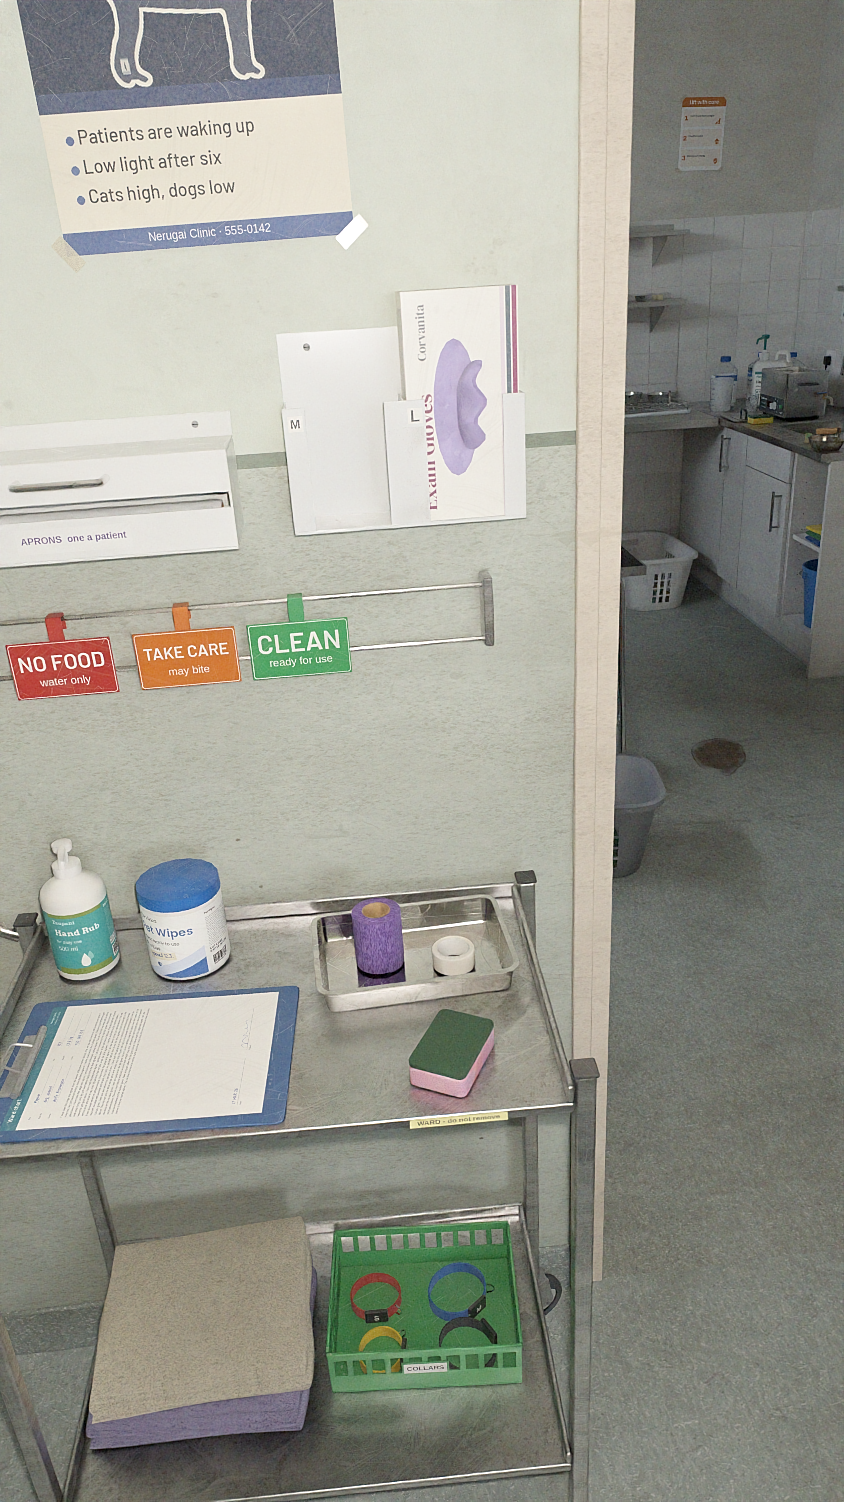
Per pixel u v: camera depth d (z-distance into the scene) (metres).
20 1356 1.771
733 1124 2.148
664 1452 1.570
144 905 1.260
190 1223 1.692
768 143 4.991
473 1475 1.327
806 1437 1.578
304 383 1.168
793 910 2.824
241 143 1.064
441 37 1.045
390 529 1.247
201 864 1.314
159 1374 1.352
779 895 2.893
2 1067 1.143
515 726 1.372
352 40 1.039
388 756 1.373
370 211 1.104
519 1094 1.088
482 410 1.095
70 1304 1.742
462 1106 1.077
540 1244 1.790
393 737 1.362
